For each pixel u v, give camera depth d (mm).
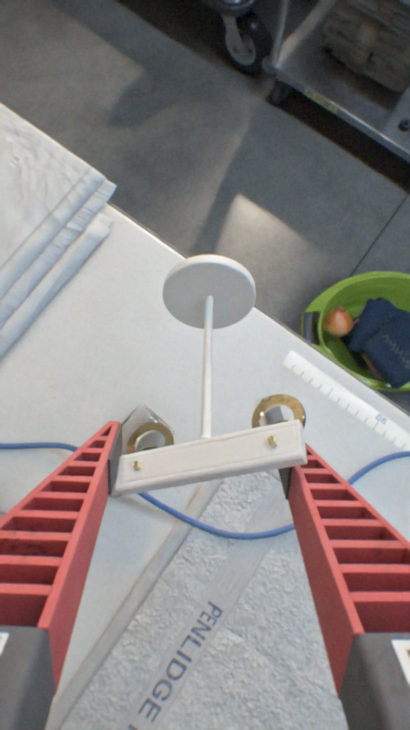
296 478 162
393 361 1153
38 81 1518
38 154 456
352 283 1252
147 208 1438
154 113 1510
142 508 397
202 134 1500
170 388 419
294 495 164
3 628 98
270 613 380
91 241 442
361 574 120
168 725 359
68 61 1539
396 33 1232
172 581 382
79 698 362
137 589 381
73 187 450
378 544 130
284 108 1534
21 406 411
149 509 397
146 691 364
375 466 407
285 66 1367
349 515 148
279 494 399
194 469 171
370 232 1452
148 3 1602
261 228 1440
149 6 1600
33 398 413
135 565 387
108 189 453
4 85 1510
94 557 387
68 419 410
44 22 1569
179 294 226
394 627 114
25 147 457
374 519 142
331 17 1310
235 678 369
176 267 216
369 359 1292
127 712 361
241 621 378
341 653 109
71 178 452
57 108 1500
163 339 428
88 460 171
